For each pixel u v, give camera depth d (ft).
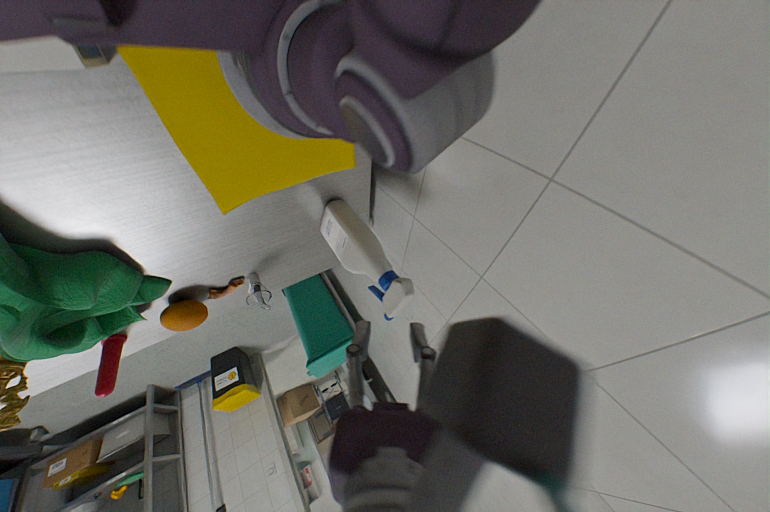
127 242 0.853
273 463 5.338
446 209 1.249
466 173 1.036
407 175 1.438
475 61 0.259
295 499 4.876
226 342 6.044
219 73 0.696
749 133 0.355
